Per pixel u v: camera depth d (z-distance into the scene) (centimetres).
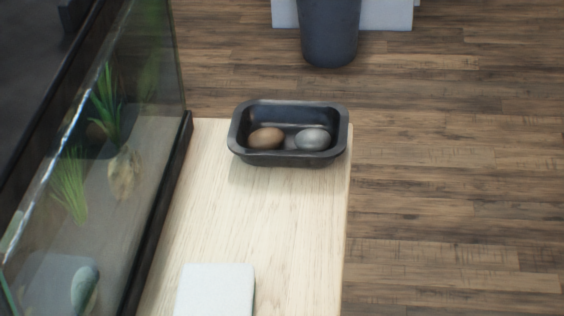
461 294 179.9
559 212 198.1
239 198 80.8
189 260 74.7
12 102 48.9
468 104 233.0
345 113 85.7
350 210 201.9
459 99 235.0
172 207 80.2
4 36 54.9
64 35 54.6
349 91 241.1
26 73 51.3
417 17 270.9
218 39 265.9
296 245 75.6
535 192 203.8
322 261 73.9
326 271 72.9
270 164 83.3
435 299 179.2
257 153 81.3
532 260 186.6
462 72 245.3
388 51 255.9
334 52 245.8
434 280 183.3
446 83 241.3
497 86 239.0
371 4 260.0
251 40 264.5
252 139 84.9
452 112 230.4
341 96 238.7
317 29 240.8
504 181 207.5
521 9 271.8
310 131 84.9
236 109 87.1
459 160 214.5
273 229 77.3
